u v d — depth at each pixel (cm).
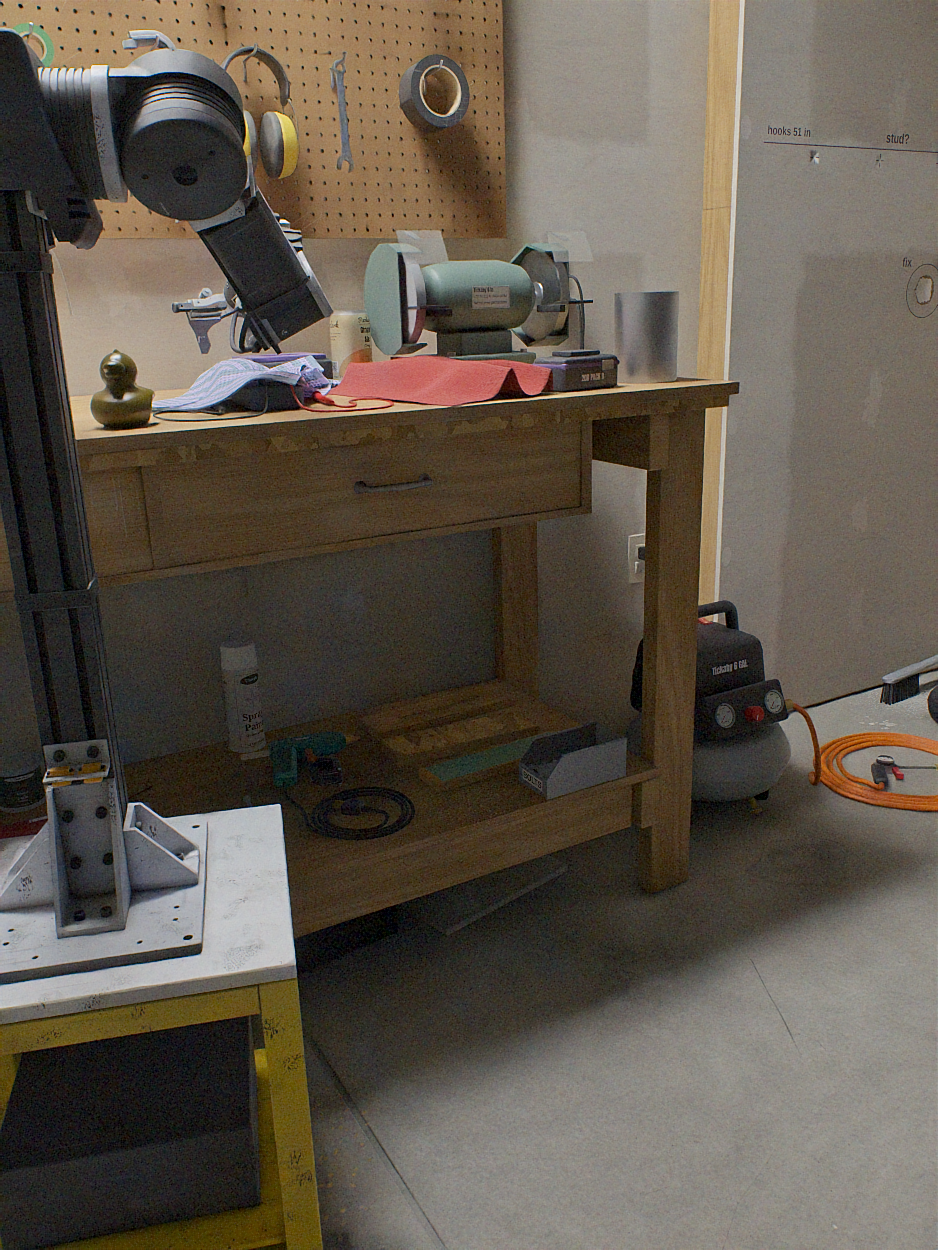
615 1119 136.0
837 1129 133.3
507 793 169.3
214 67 84.9
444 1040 151.5
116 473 121.2
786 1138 132.1
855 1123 134.2
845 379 243.3
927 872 190.8
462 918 178.9
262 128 169.0
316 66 173.8
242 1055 113.3
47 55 150.3
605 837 206.6
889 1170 126.9
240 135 86.2
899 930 173.9
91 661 95.0
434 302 164.3
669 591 170.5
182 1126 103.7
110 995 89.3
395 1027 154.5
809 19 212.4
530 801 166.4
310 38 172.2
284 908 100.7
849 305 238.0
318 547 135.7
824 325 235.6
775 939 172.6
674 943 172.3
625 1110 137.5
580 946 172.3
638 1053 147.7
